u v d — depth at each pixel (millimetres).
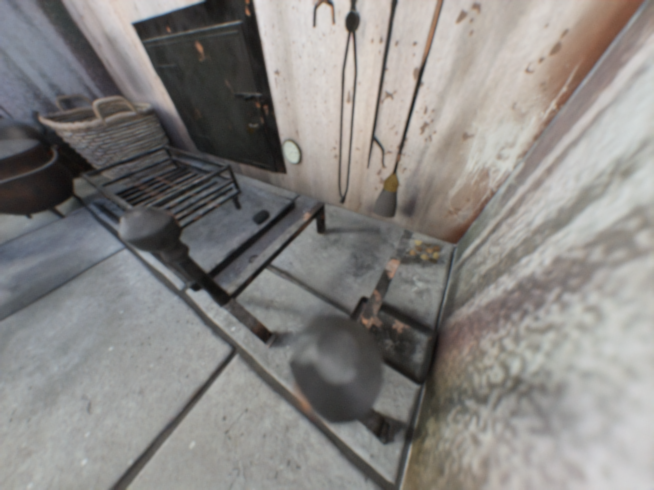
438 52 317
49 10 811
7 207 642
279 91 522
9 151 606
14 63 794
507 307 208
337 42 382
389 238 567
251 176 875
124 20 675
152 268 558
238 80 553
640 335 98
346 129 487
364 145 489
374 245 553
